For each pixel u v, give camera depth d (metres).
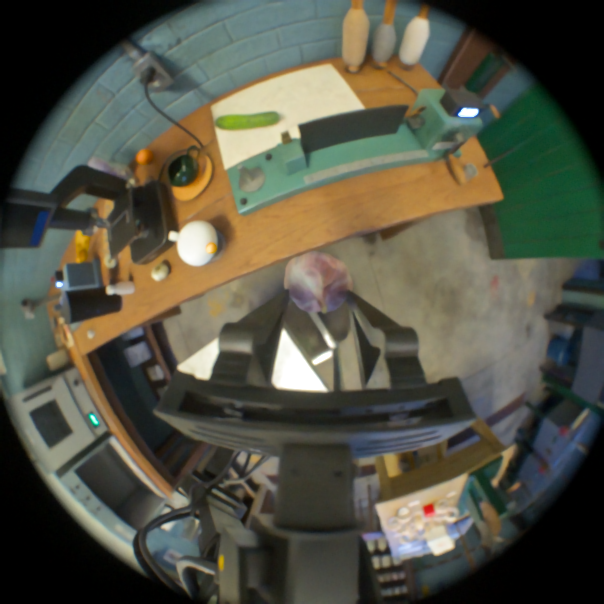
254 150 0.358
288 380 0.576
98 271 0.448
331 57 0.281
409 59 0.217
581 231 0.286
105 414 0.622
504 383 1.213
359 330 0.133
